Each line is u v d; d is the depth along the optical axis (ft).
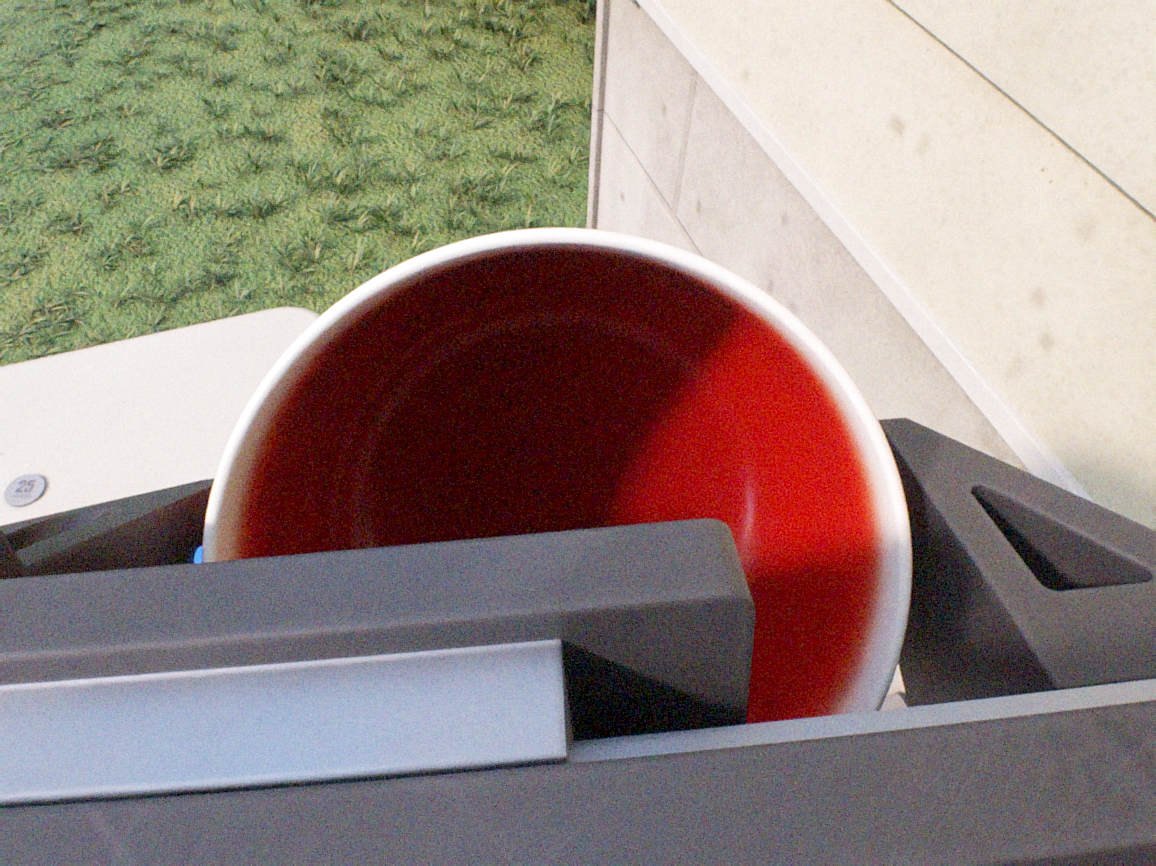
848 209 1.514
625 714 0.177
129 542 0.261
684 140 2.158
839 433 0.327
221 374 1.864
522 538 0.174
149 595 0.166
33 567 0.213
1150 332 1.008
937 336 1.343
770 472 0.421
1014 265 1.186
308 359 0.287
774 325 0.294
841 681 0.329
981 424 1.350
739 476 0.431
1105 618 0.247
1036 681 0.239
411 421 0.422
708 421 0.429
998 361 1.250
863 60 1.396
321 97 6.842
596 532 0.174
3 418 1.758
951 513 0.295
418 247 5.769
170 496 0.306
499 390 0.429
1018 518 0.301
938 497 0.303
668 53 2.114
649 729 0.181
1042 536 0.295
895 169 1.377
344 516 0.414
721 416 0.426
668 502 0.443
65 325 5.205
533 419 0.434
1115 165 0.973
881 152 1.401
